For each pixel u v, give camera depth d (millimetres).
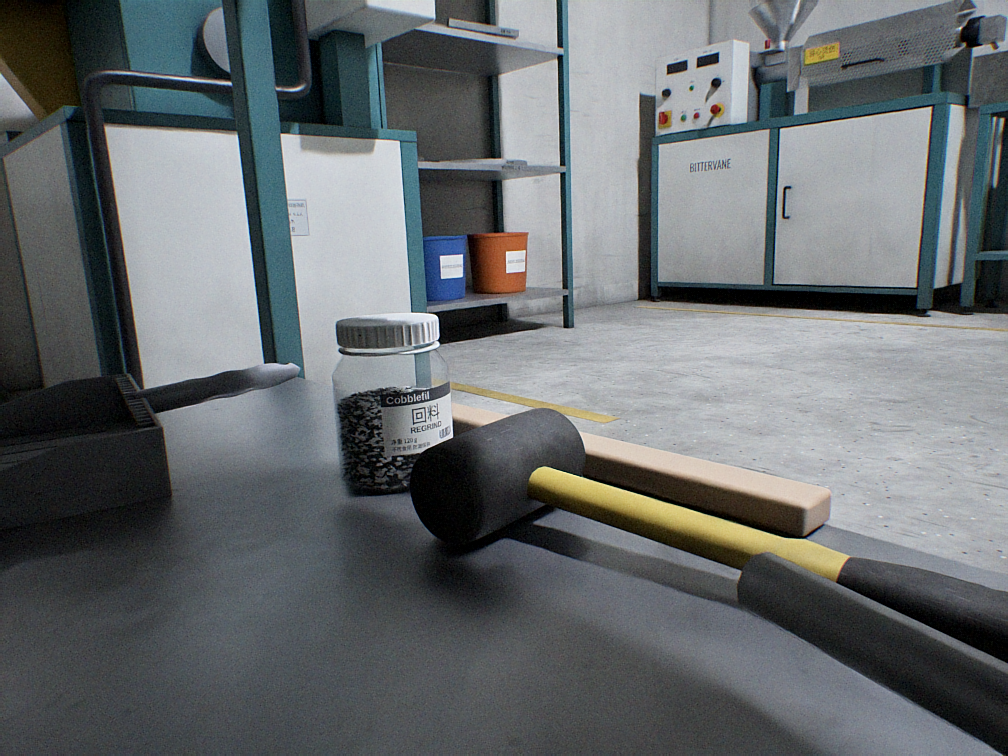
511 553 385
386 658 295
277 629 320
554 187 3260
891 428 1339
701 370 1921
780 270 3091
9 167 1432
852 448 1234
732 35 3747
